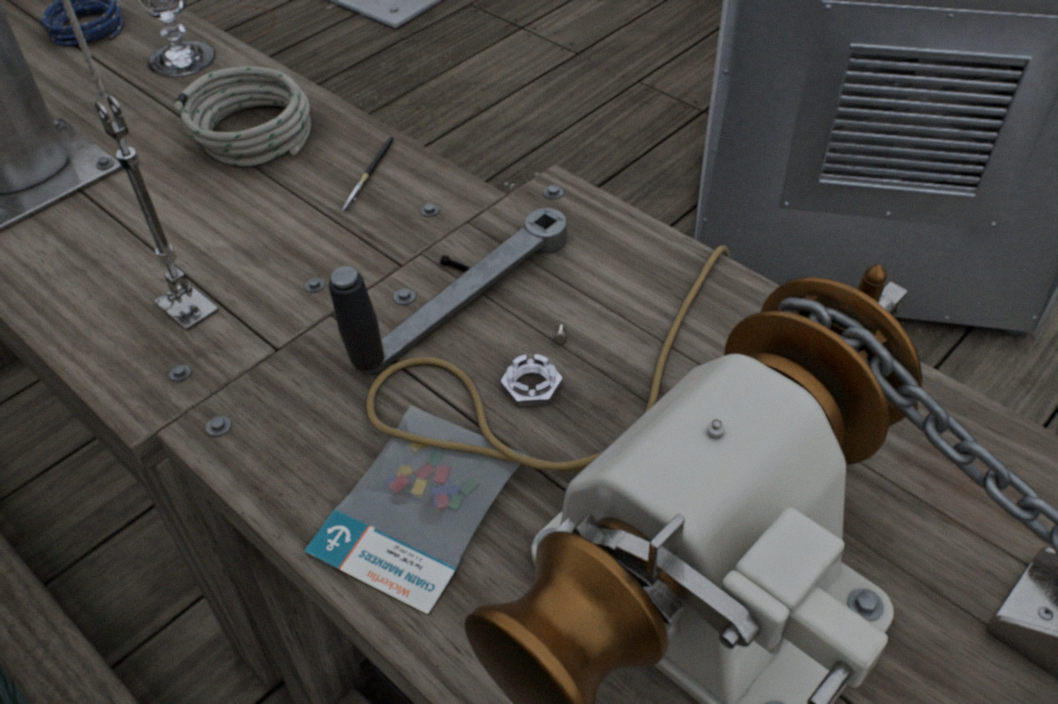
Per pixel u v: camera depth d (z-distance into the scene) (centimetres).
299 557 73.4
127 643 135.9
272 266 106.2
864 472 77.4
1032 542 72.8
